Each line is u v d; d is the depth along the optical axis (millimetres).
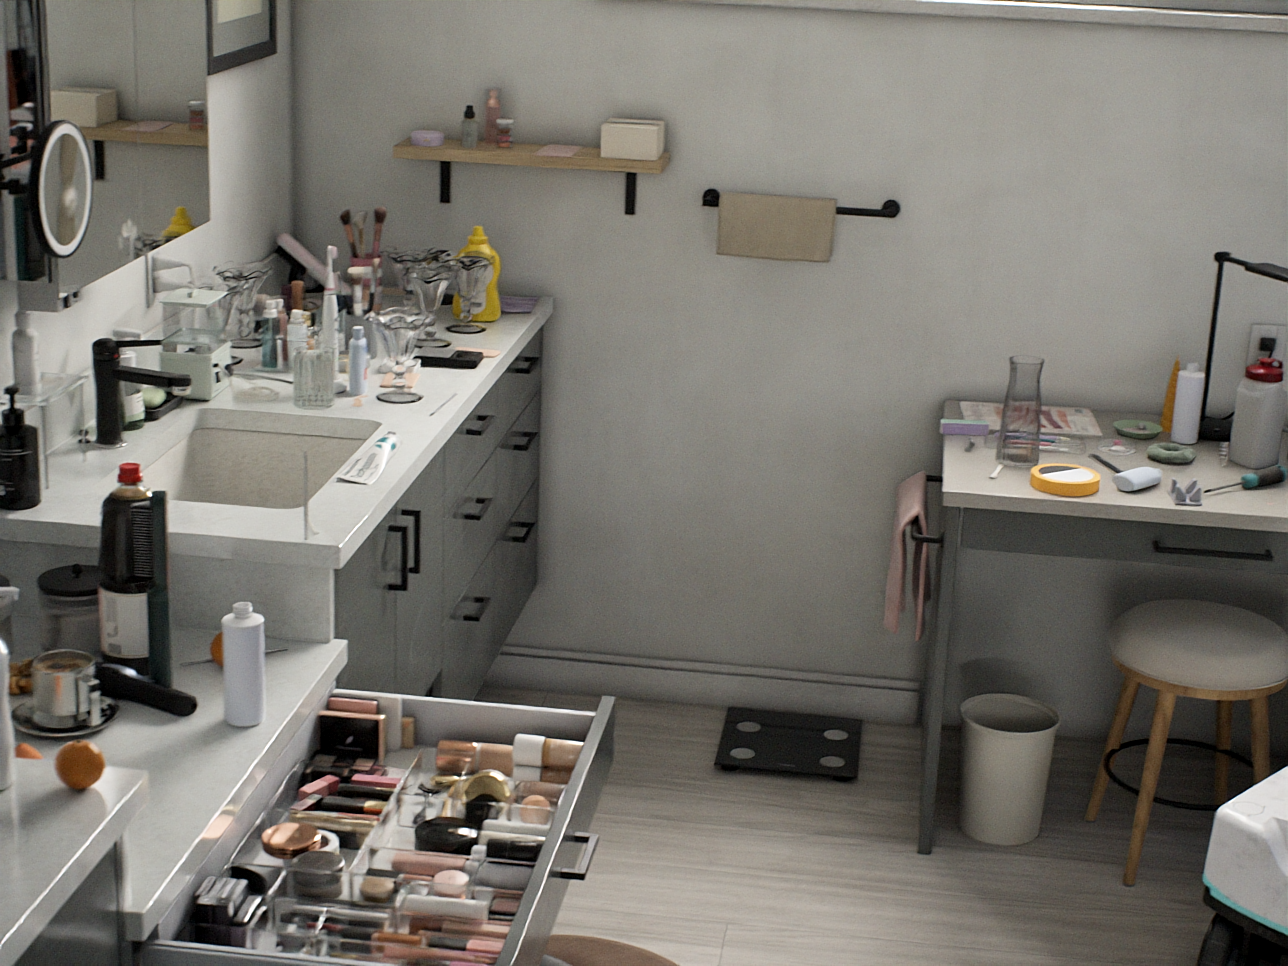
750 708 4752
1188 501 3847
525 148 4395
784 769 4406
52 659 2742
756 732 4579
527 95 4430
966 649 4654
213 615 3038
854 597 4654
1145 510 3830
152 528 2737
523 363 4369
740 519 4638
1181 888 4020
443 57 4431
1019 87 4287
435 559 3675
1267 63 4208
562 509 4688
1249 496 3909
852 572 4638
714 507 4638
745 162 4408
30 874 2025
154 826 2462
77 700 2693
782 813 4260
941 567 3969
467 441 3867
